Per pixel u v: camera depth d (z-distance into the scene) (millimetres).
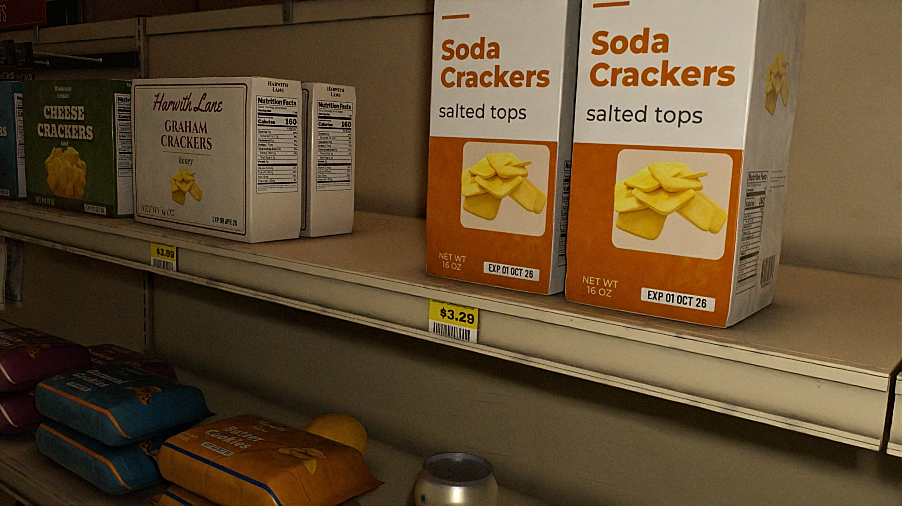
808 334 452
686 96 454
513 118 531
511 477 950
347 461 763
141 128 810
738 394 430
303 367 1167
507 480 954
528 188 531
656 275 476
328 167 772
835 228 702
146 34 1328
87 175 880
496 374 949
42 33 1548
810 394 407
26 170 968
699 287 461
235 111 708
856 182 688
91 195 879
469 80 549
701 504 805
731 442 779
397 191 1019
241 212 718
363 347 1085
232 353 1272
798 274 664
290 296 653
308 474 724
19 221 948
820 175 705
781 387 415
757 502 769
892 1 658
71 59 1465
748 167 447
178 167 774
